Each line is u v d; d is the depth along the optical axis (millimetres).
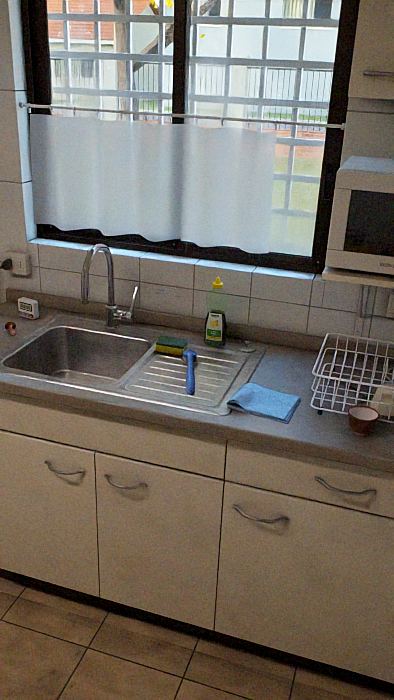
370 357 2055
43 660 2013
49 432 1879
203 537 1852
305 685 1970
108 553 2002
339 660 1875
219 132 1962
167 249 2230
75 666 1998
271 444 1618
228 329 2175
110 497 1905
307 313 2085
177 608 2002
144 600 2034
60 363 2252
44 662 2006
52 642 2077
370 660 1837
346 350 1937
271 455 1667
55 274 2330
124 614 2195
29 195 2281
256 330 2144
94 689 1927
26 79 2146
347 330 2065
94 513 1952
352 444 1586
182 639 2109
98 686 1937
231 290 2137
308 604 1827
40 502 2007
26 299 2253
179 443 1745
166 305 2237
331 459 1581
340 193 1549
